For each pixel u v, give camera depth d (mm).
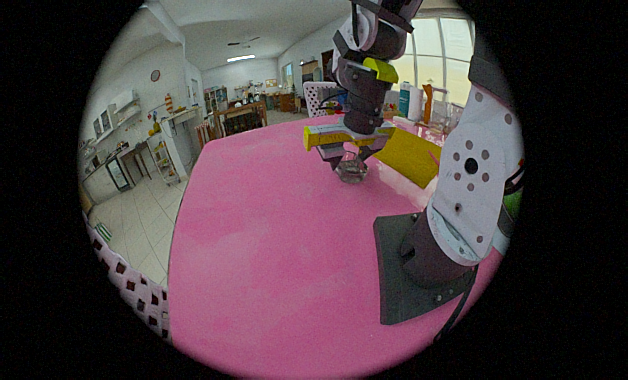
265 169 318
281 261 136
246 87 5879
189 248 125
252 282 109
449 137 56
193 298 67
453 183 56
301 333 58
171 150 1407
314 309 82
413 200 187
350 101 183
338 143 223
